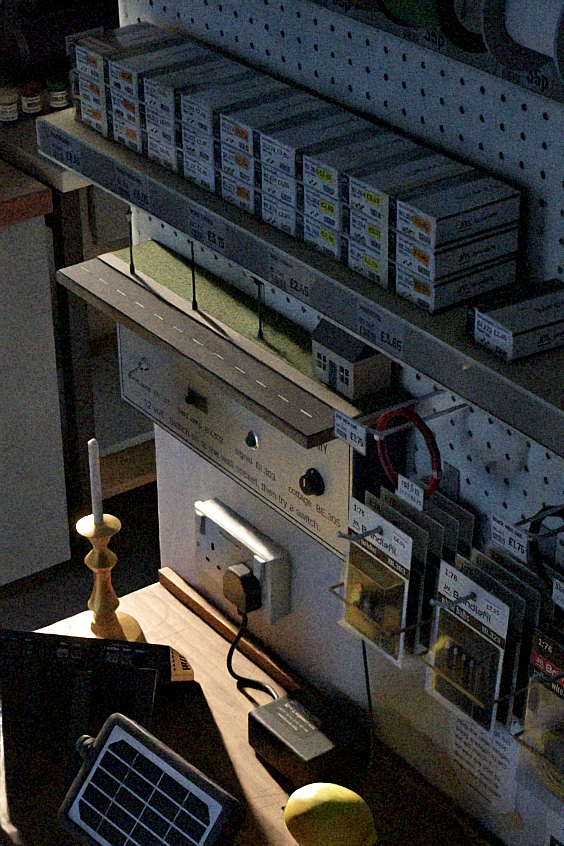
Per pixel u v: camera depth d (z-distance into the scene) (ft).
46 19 12.297
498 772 6.312
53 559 12.448
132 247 6.935
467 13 4.593
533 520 4.924
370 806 6.722
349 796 6.423
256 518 7.195
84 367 12.129
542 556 5.589
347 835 6.366
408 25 4.842
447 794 6.645
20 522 12.178
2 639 7.156
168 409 6.892
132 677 7.010
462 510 5.817
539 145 5.012
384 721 6.862
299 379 6.033
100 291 6.668
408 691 6.656
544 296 4.972
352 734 6.789
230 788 6.869
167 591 7.907
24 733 6.971
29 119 12.030
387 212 5.138
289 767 6.806
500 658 5.463
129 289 6.663
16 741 7.191
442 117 5.329
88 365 12.137
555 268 5.127
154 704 7.304
